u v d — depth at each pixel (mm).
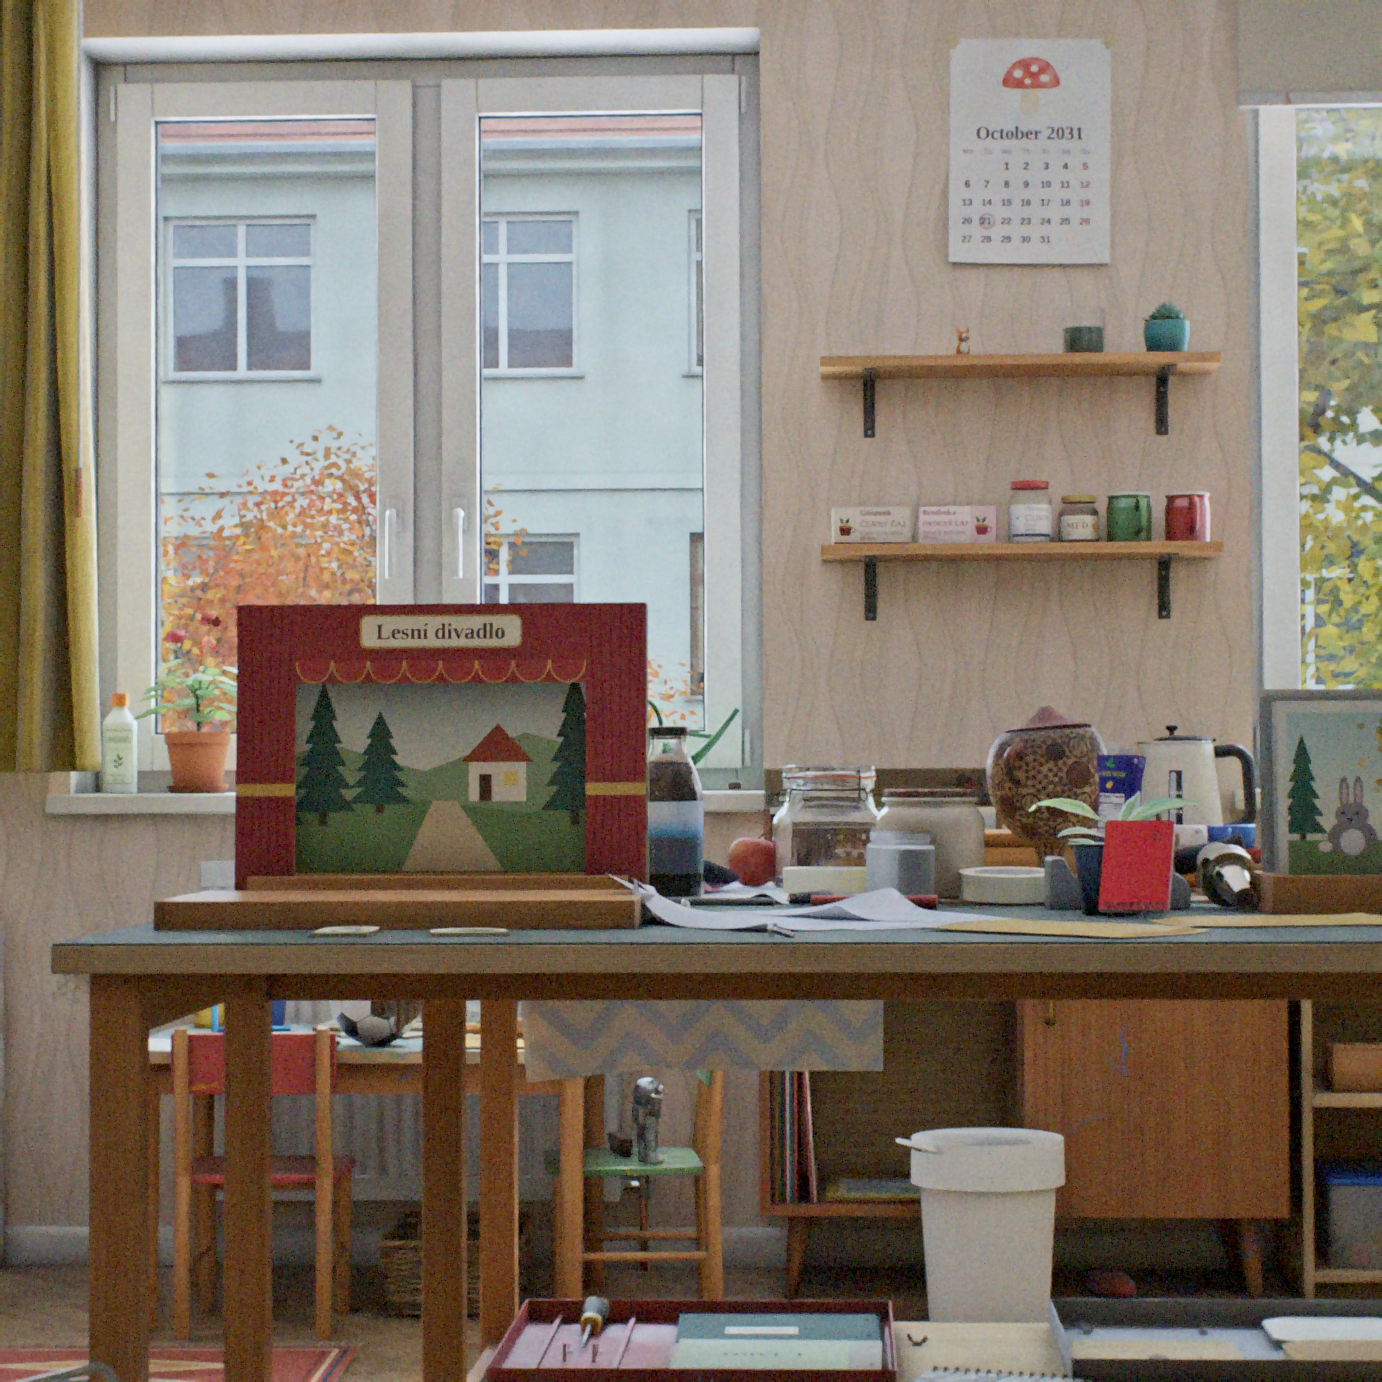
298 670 3317
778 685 5770
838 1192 5417
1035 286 5766
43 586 5667
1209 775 5551
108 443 6050
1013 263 5769
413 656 3312
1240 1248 5331
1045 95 5772
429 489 6015
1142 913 3226
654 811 3497
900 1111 5715
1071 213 5758
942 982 3332
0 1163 5762
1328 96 5721
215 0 5861
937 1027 5716
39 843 5833
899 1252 5715
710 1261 5141
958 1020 5715
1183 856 3669
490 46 5945
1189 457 5743
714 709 5953
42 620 5659
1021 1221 5048
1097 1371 3569
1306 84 5732
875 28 5795
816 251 5789
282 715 3314
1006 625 5751
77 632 5669
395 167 6014
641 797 3287
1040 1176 5049
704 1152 5151
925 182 5782
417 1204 5777
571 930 2922
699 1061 4061
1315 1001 5682
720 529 5962
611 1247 5743
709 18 5812
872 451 5773
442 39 5888
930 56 5788
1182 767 5534
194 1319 5203
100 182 6065
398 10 5842
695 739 5953
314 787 3346
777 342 5788
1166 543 5561
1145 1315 3960
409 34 5847
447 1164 3451
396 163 6014
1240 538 5734
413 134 6036
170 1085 5115
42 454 5668
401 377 6002
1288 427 5912
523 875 3287
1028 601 5750
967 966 2694
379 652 3315
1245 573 5731
